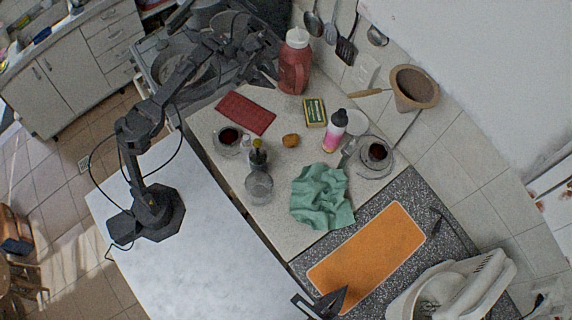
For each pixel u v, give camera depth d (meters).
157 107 0.711
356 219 0.951
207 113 1.080
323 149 1.037
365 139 1.073
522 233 0.694
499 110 0.323
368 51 0.910
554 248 0.583
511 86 0.288
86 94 1.804
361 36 0.894
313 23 1.054
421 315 0.785
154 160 1.109
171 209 1.003
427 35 0.363
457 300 0.579
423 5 0.336
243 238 1.013
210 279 0.947
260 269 0.973
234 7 1.373
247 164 1.008
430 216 0.965
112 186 1.053
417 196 0.994
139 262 0.947
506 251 0.785
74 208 1.730
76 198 1.761
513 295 0.816
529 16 0.214
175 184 1.076
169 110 1.119
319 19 1.013
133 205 0.948
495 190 0.738
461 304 0.567
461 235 0.940
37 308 1.383
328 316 0.632
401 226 0.944
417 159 0.997
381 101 0.999
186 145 1.142
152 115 0.704
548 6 0.184
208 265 0.966
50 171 1.822
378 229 0.937
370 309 0.833
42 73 1.390
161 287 0.919
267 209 0.950
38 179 1.785
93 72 1.716
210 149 1.023
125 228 0.940
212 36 0.769
